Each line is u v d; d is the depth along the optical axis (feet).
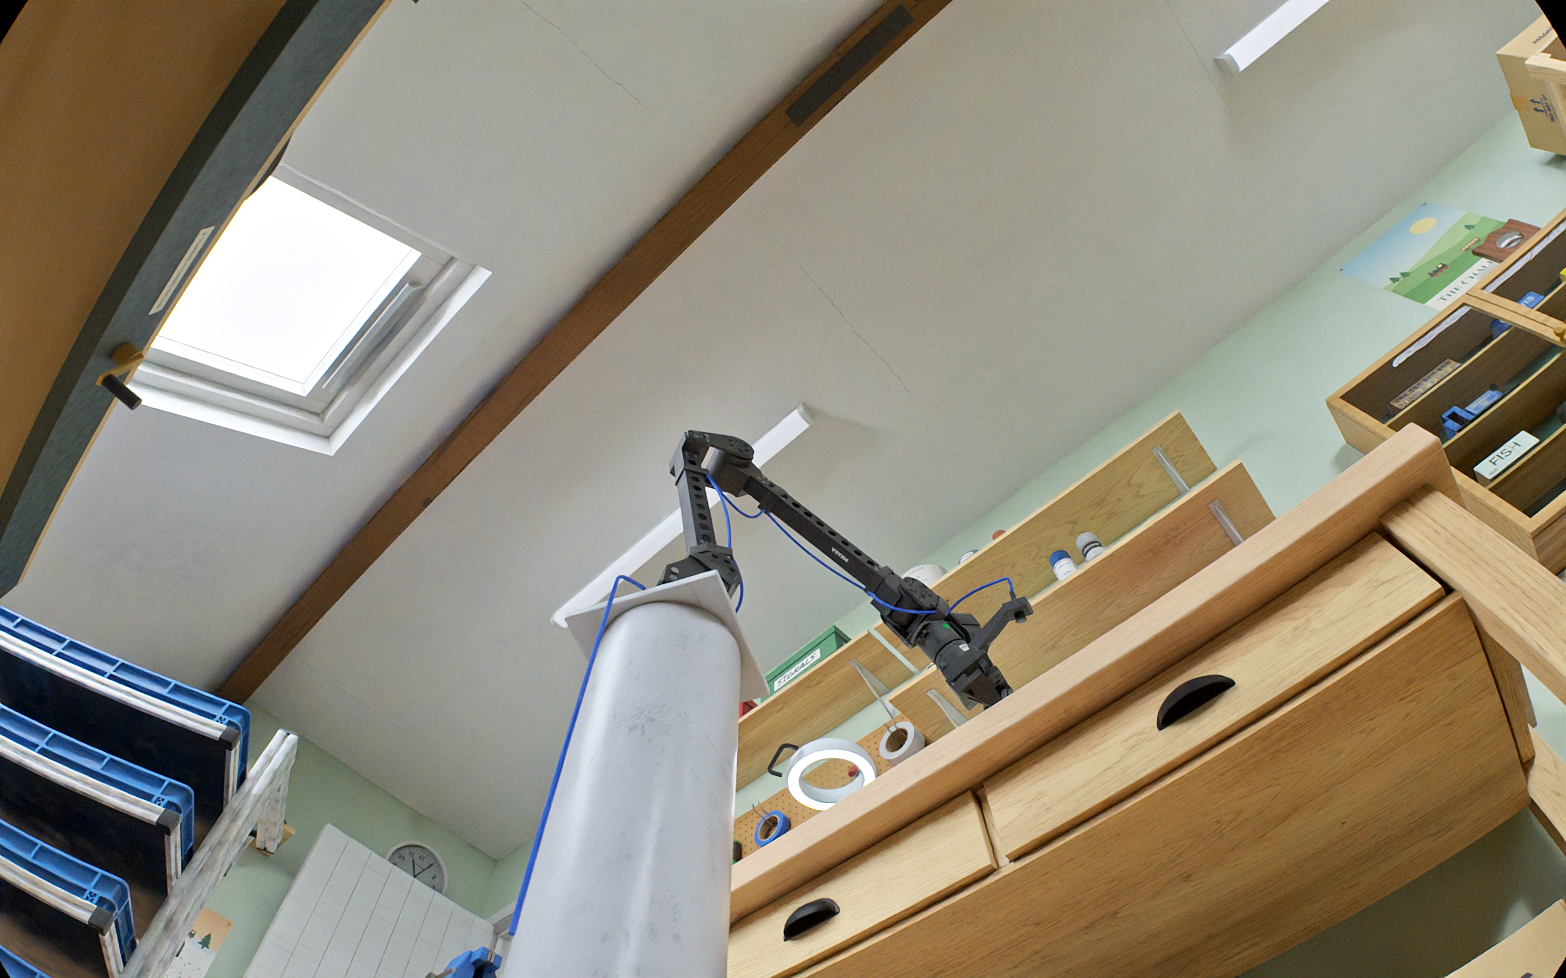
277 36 1.521
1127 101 6.599
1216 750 2.736
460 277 6.692
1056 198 7.004
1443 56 6.290
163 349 5.946
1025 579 7.032
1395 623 2.519
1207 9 6.218
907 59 6.447
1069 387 7.881
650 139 6.198
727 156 6.422
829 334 7.586
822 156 6.819
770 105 6.439
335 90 4.772
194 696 4.129
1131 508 6.698
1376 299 6.411
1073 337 7.632
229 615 8.412
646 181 6.507
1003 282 7.369
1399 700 2.632
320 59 1.709
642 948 1.582
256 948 7.884
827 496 8.437
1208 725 2.780
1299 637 2.743
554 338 7.133
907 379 7.817
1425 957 3.206
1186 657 3.056
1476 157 6.517
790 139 6.365
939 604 3.902
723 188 6.541
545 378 7.314
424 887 9.436
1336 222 7.079
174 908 3.593
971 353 7.698
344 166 5.211
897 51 6.417
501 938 9.968
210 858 3.884
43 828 3.485
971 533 8.517
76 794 3.336
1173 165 6.857
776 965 3.440
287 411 6.966
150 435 6.111
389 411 7.221
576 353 7.204
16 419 2.218
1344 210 7.022
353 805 10.013
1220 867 3.047
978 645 3.683
